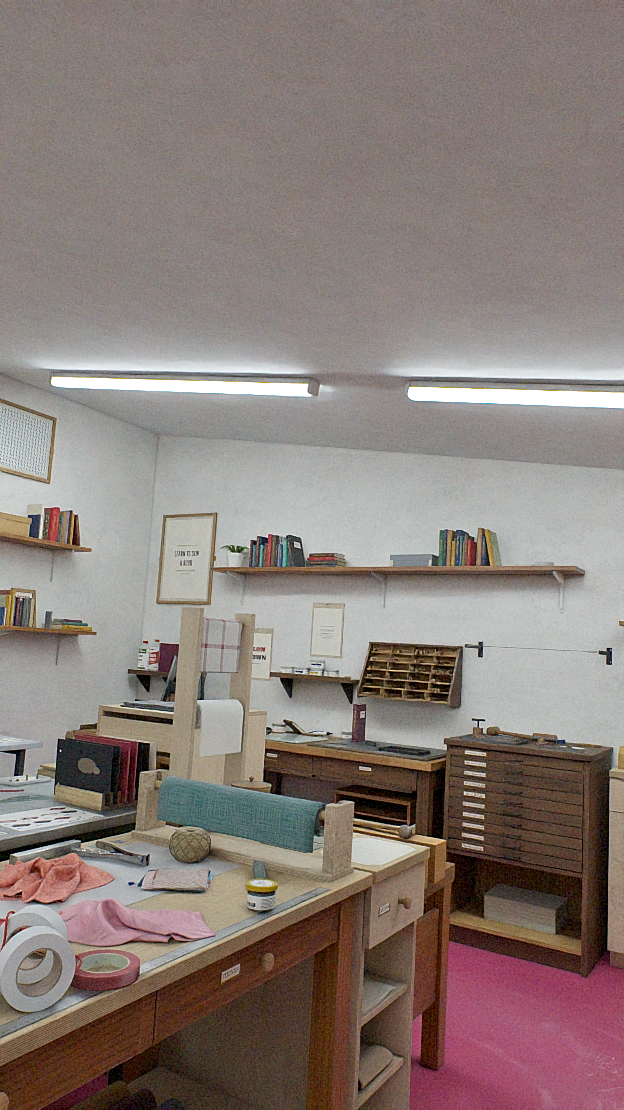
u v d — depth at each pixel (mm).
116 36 1472
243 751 2571
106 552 5619
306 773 4347
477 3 1228
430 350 2913
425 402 3660
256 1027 2076
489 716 4470
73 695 5347
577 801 3669
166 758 2925
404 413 3947
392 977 2235
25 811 2252
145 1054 2117
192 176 1948
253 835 1990
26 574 5031
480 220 1894
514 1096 2551
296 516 5331
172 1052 2202
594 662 4216
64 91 1685
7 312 3489
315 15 1320
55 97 1714
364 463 5111
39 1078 1127
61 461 5283
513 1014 3146
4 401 4885
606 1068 2765
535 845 3740
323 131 1650
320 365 3383
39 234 2513
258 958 1577
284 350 3264
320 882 1839
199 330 3212
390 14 1286
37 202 2274
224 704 2500
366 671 4811
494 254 2055
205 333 3237
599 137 1497
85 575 5450
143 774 2188
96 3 1393
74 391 5025
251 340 3213
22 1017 1105
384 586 4904
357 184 1836
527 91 1407
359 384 3567
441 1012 2717
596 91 1374
